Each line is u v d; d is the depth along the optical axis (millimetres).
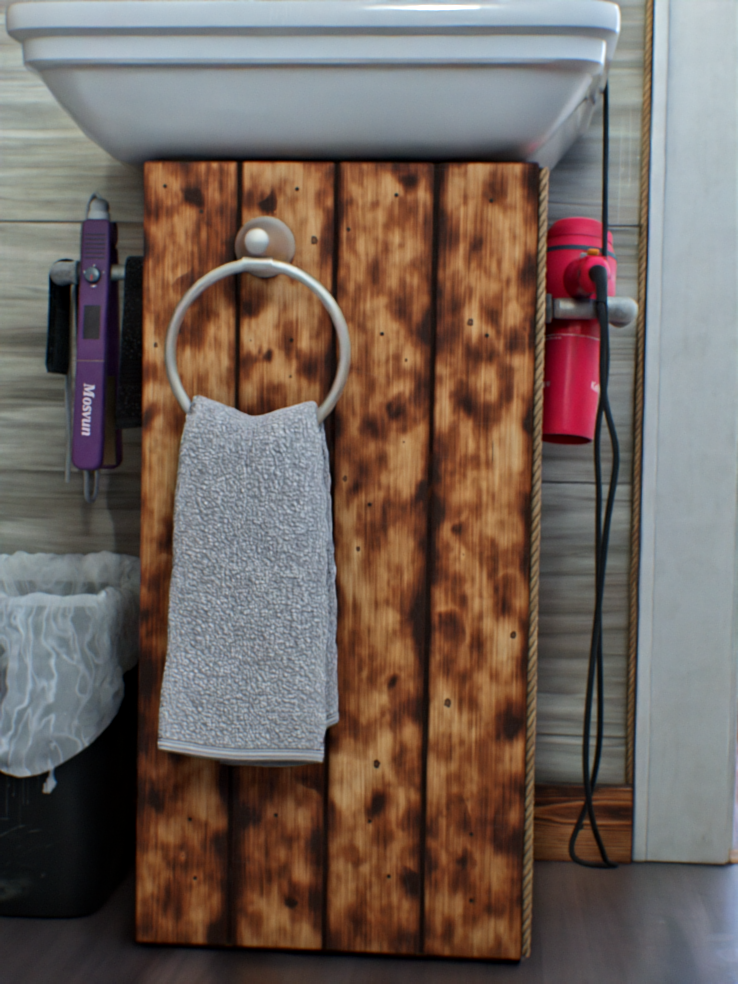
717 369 1914
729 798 1952
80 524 1998
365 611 1563
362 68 1505
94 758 1684
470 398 1544
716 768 1937
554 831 1943
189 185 1559
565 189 1925
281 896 1584
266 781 1580
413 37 1487
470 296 1540
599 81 1567
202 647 1508
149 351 1570
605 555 1547
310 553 1497
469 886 1567
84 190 1977
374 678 1565
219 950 1604
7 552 2008
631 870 1912
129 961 1568
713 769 1937
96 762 1686
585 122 1773
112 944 1616
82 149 1975
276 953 1598
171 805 1590
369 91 1516
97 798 1694
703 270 1910
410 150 1553
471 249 1538
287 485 1488
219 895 1589
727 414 1916
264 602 1497
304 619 1498
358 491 1558
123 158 1605
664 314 1917
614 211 1921
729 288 1909
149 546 1579
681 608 1932
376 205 1543
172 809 1590
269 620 1498
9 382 1997
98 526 1996
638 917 1734
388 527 1557
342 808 1574
